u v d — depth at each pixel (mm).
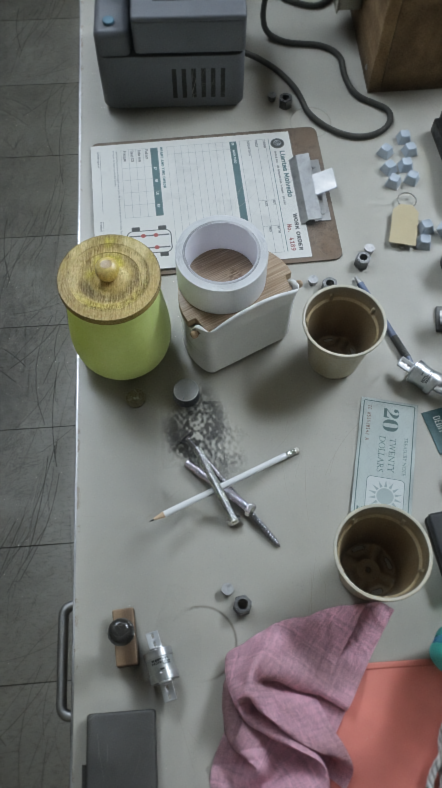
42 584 1710
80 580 774
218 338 802
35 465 1836
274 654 709
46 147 2287
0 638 1659
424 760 700
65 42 2486
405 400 864
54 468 1833
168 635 750
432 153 1028
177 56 980
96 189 995
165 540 792
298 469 827
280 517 803
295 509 807
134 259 772
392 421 851
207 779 695
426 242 948
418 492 816
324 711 716
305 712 701
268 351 893
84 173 1013
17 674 1626
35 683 1618
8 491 1807
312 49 1117
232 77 1013
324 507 808
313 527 798
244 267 829
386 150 1014
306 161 1005
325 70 1098
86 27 1137
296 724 687
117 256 774
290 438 843
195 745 707
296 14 1150
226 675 714
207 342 805
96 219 973
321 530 797
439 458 833
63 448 1856
